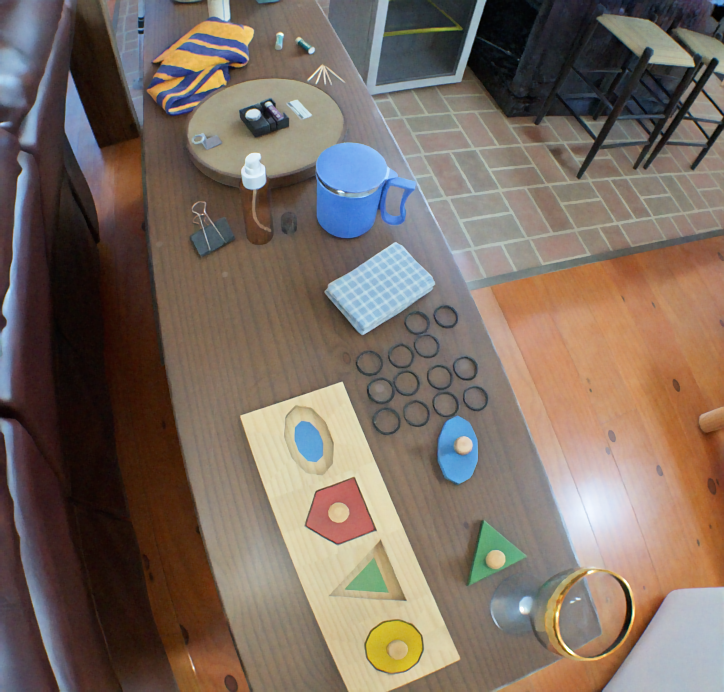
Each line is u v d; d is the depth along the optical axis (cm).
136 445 123.1
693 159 208.3
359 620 45.0
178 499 118.7
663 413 144.6
